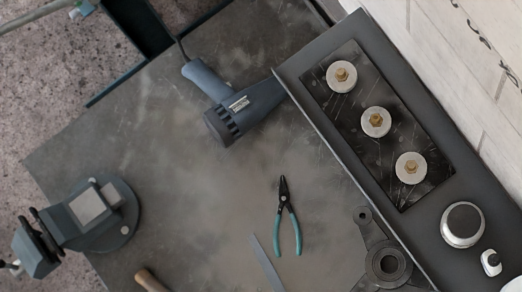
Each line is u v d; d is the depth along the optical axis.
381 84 1.915
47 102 3.383
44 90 3.389
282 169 2.438
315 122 1.912
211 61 2.477
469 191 1.893
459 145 1.906
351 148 1.902
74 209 2.296
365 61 1.921
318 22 2.492
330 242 2.413
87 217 2.293
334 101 1.910
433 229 1.883
